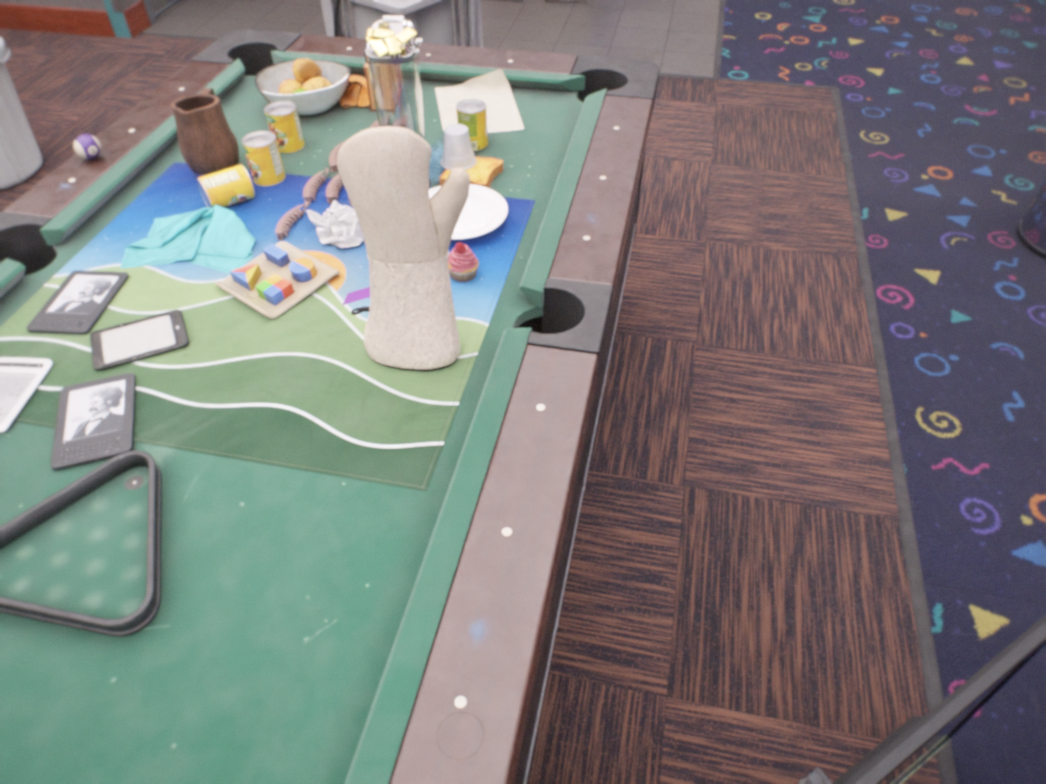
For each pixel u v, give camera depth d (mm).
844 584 1928
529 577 1033
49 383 1362
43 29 4548
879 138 3555
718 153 3467
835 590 1917
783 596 1906
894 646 1812
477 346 1422
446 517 1104
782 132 3602
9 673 989
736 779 1608
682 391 2410
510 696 920
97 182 1768
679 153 3469
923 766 1623
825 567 1963
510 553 1060
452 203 1183
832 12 4677
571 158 1827
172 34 4512
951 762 1625
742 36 4421
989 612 1871
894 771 1164
